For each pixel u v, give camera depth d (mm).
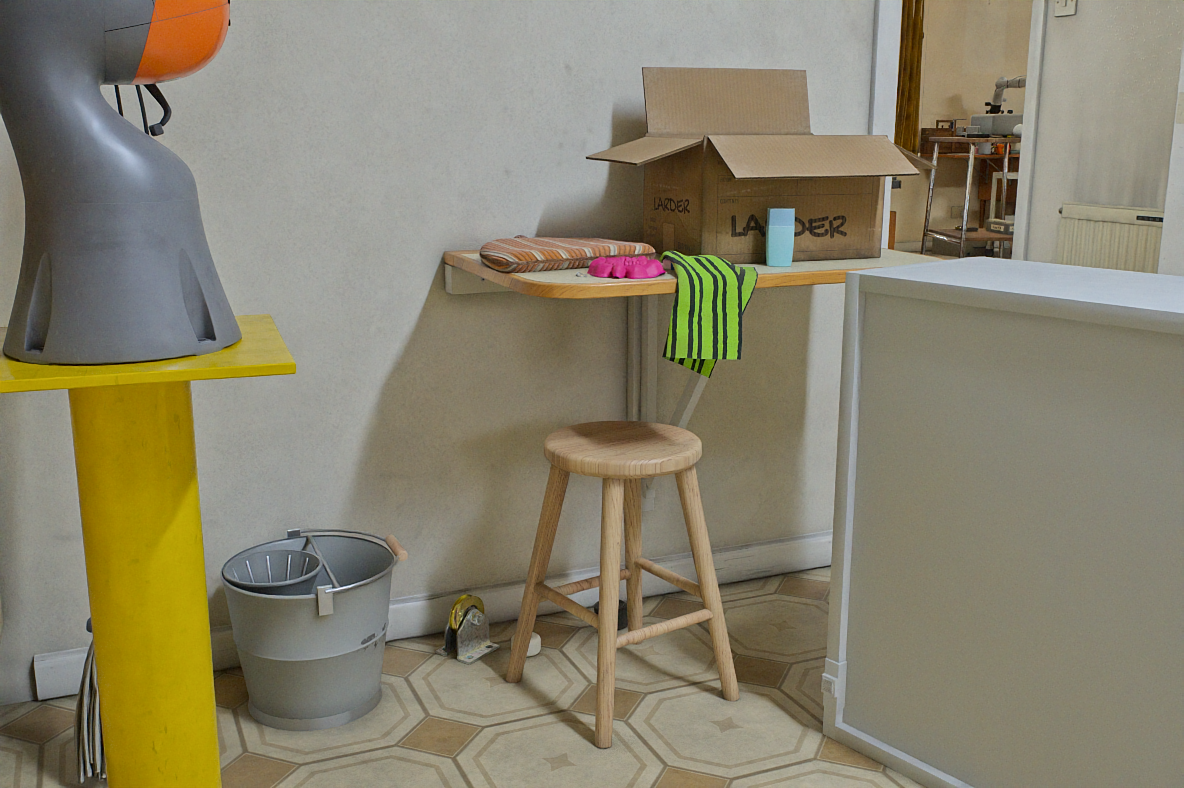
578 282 1756
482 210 2170
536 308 2253
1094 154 3672
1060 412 1532
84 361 1161
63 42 1130
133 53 1169
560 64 2171
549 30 2149
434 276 2160
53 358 1164
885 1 2398
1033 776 1641
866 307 1755
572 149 2215
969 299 1595
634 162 1893
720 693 2061
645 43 2229
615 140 2246
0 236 1866
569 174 2223
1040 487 1570
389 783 1778
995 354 1595
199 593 1334
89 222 1165
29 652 2015
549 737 1912
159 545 1278
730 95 2192
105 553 1271
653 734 1922
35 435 1947
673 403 2417
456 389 2223
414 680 2107
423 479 2234
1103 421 1487
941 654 1736
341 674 1923
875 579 1814
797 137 1959
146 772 1327
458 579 2307
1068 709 1583
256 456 2099
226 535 2108
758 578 2583
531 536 2351
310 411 2121
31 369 1146
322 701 1924
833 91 2413
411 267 2140
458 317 2195
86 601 2035
